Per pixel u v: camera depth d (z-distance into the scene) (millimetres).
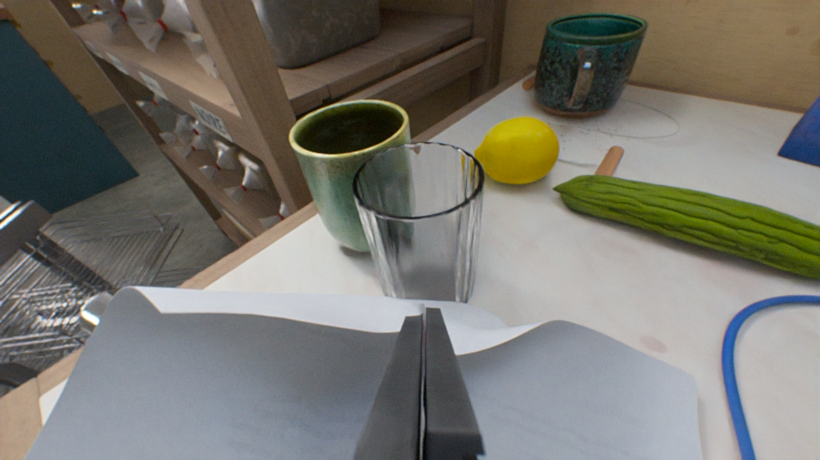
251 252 273
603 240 244
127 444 85
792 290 200
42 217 960
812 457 143
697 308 198
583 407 140
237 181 947
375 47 466
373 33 487
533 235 254
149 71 507
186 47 583
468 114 421
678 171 293
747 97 382
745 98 383
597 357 141
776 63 351
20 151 1622
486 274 231
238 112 338
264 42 272
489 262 239
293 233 283
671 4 380
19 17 2417
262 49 273
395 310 84
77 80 2773
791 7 324
